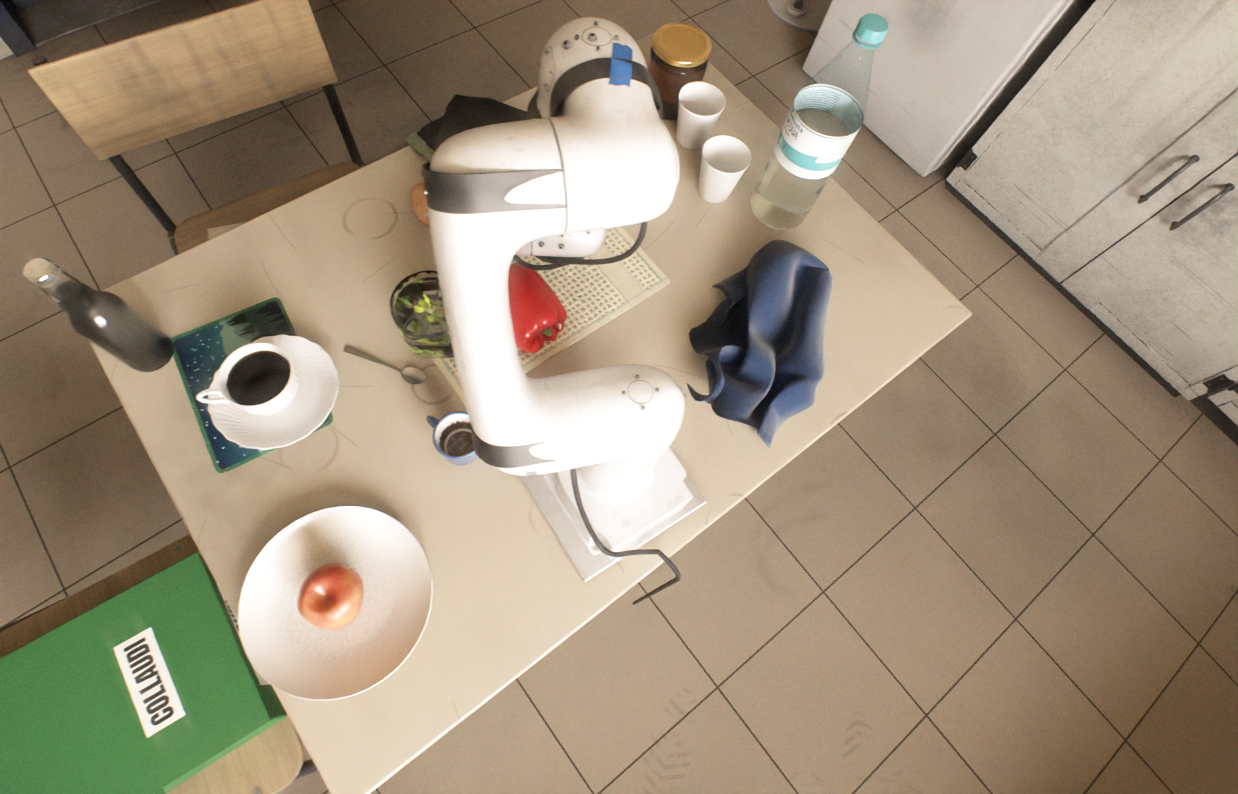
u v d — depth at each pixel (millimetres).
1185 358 1684
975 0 1587
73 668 847
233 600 694
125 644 865
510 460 502
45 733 814
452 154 414
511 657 699
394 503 752
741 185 995
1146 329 1726
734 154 945
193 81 1042
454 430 779
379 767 646
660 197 445
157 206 1184
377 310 850
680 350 870
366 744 653
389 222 906
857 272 950
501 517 758
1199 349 1644
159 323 813
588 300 884
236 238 873
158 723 832
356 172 936
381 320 845
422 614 691
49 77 931
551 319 784
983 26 1605
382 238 895
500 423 486
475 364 463
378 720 662
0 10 1778
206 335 812
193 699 848
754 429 834
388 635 687
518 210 421
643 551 718
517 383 490
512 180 412
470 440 781
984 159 1837
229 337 814
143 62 984
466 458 732
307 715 658
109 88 985
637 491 695
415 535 740
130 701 839
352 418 788
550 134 420
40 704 826
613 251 920
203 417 770
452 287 441
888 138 2009
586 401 512
